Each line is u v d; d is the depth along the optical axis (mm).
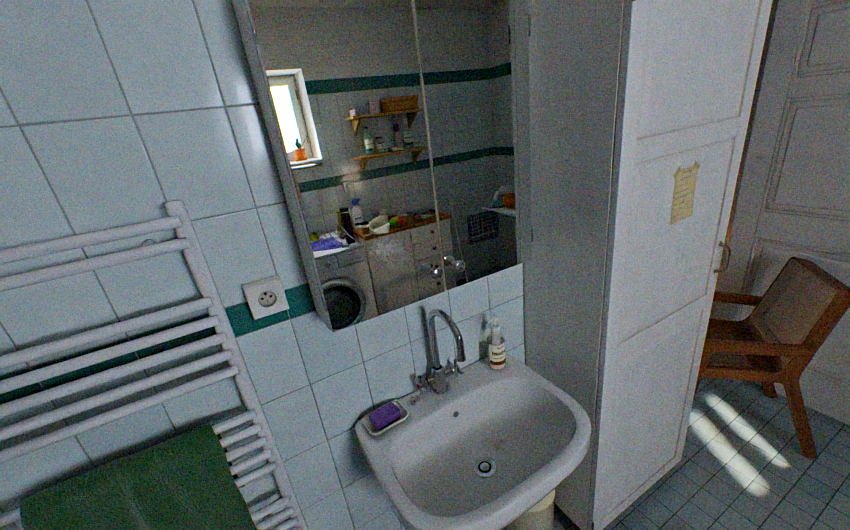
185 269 767
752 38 995
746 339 1797
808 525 1430
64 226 655
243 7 601
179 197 727
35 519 674
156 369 792
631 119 833
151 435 824
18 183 612
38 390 702
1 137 588
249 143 761
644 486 1506
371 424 1058
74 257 674
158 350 784
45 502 683
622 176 873
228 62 706
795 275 1723
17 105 587
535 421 1151
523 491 823
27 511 670
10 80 576
